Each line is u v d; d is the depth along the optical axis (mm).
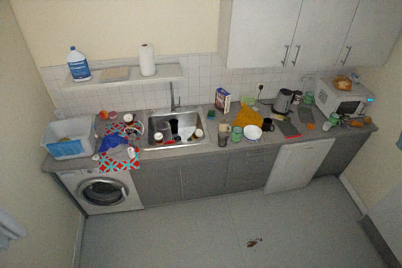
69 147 1449
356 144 2143
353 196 2378
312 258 1914
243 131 1857
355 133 1925
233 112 2042
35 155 1448
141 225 2117
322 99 2058
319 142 1897
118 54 1634
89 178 1751
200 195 2191
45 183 1530
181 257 1912
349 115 2010
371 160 2107
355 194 2345
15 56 1280
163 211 2244
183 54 1737
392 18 1487
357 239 2035
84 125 1657
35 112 1500
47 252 1385
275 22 1384
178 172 1854
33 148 1433
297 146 1866
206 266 1862
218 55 1802
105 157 1587
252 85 2082
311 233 2099
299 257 1925
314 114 2072
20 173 1252
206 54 1776
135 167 1567
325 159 2209
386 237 1807
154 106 2032
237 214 2250
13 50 1257
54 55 1519
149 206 2277
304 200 2384
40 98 1583
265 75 2030
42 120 1590
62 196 1761
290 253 1955
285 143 1800
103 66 1660
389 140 1873
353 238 2045
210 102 2128
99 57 1616
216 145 1727
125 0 1383
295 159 2005
